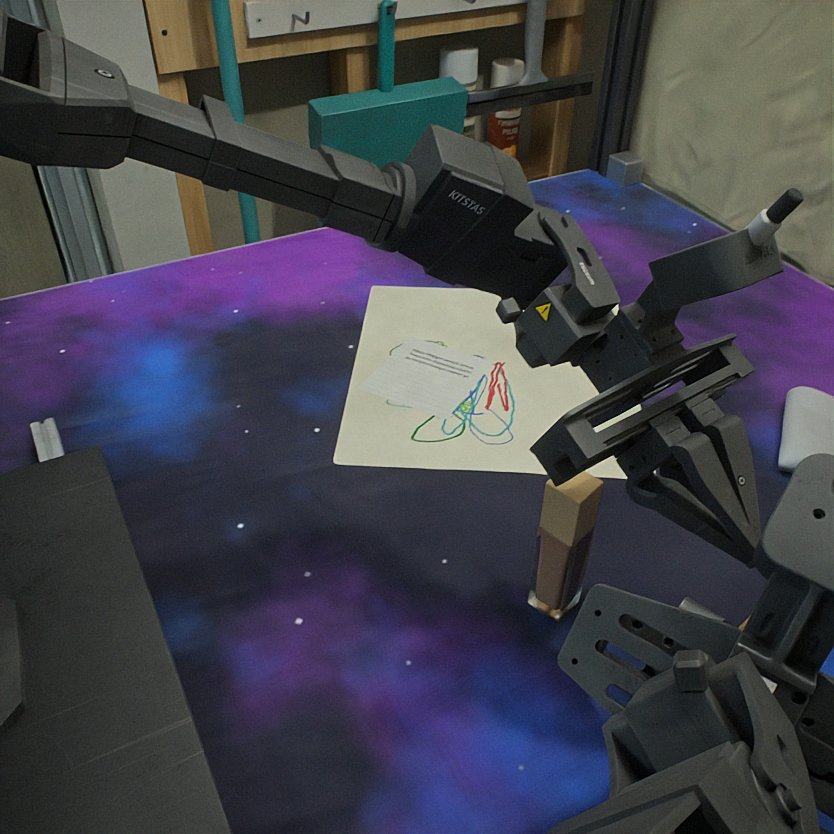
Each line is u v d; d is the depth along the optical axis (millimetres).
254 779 504
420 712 540
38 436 724
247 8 1061
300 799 494
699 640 330
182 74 1092
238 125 391
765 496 701
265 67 1215
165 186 1154
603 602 348
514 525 672
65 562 603
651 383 455
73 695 518
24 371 834
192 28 1055
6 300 941
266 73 1220
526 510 686
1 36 320
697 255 368
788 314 932
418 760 514
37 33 365
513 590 620
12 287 2315
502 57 1405
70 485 667
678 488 443
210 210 1299
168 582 623
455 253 437
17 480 671
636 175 1205
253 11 1067
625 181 1201
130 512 680
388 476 717
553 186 1205
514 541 658
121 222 1152
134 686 524
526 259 456
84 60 346
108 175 1107
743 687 262
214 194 1288
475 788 500
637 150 1219
